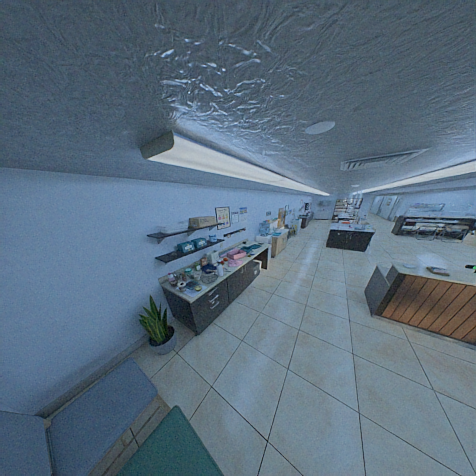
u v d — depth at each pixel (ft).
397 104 1.178
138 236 4.549
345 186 9.910
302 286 8.728
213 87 0.933
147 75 0.829
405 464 2.838
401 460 2.882
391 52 0.748
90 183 3.423
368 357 4.748
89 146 1.775
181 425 2.659
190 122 1.329
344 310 6.757
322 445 3.091
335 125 1.483
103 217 3.752
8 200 2.612
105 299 4.182
